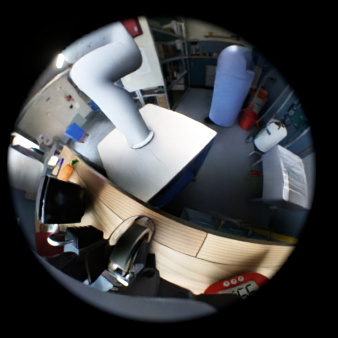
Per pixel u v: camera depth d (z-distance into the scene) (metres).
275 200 0.289
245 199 0.650
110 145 0.370
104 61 0.069
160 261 0.084
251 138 0.855
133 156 0.303
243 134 0.912
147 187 0.246
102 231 0.118
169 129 0.312
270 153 0.416
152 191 0.238
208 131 0.268
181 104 1.455
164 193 0.691
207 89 1.577
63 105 1.739
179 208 0.812
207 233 0.089
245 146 0.847
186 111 1.331
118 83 0.791
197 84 1.558
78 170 0.210
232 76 0.407
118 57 0.076
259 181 0.652
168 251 0.089
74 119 2.487
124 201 0.133
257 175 0.657
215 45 0.585
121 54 0.073
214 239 0.081
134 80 0.728
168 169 0.252
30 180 0.225
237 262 0.055
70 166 0.202
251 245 0.058
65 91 1.509
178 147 0.272
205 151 0.349
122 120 0.202
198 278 0.060
